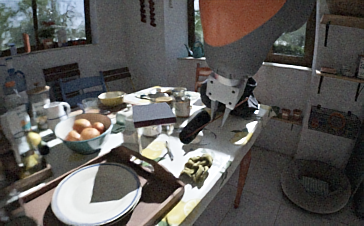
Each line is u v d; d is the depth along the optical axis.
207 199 0.427
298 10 0.184
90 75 2.153
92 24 2.103
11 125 0.456
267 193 1.317
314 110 1.310
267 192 1.327
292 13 0.180
